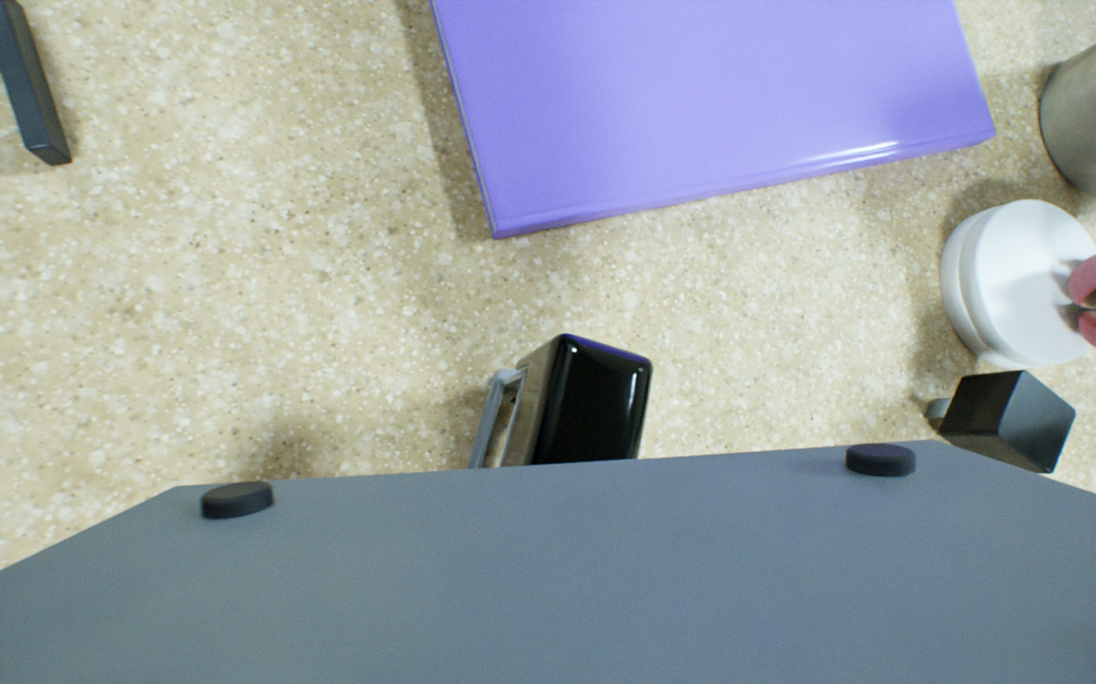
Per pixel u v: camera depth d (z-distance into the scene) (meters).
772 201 0.236
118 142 0.181
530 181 0.201
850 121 0.238
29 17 0.180
